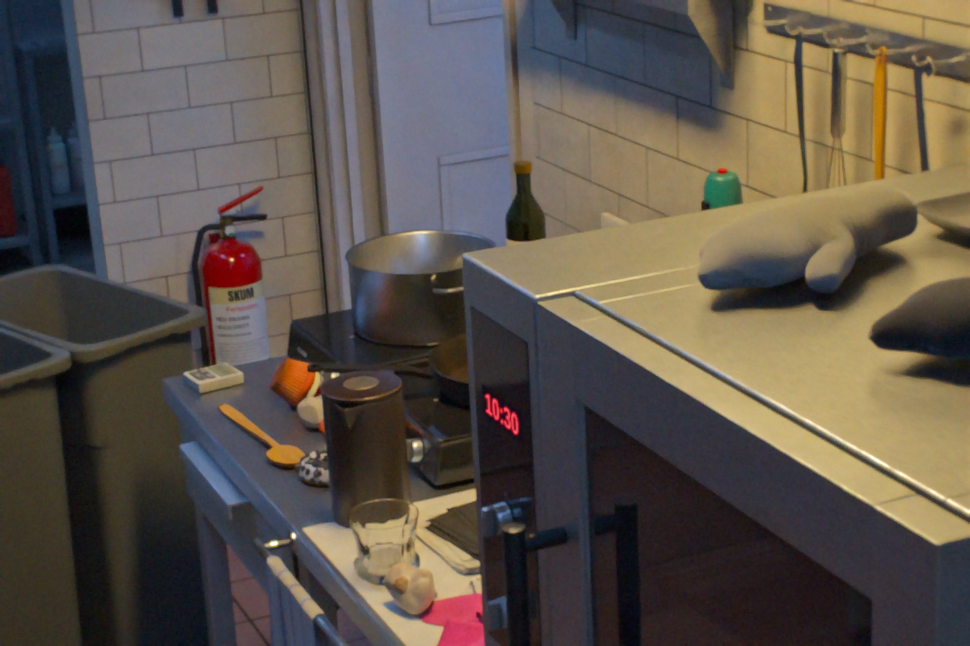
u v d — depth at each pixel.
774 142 2.637
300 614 2.381
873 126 2.414
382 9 4.349
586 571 1.728
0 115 6.583
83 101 4.337
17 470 3.151
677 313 1.650
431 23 4.408
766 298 1.677
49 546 3.236
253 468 2.749
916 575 1.231
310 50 4.454
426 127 4.481
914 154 2.345
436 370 2.745
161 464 3.366
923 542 1.216
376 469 2.495
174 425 3.369
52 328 3.688
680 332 1.602
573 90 3.190
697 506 1.794
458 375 2.847
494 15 4.475
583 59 3.135
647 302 1.683
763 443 1.382
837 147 2.497
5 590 3.192
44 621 3.263
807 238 1.686
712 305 1.666
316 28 4.405
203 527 3.192
